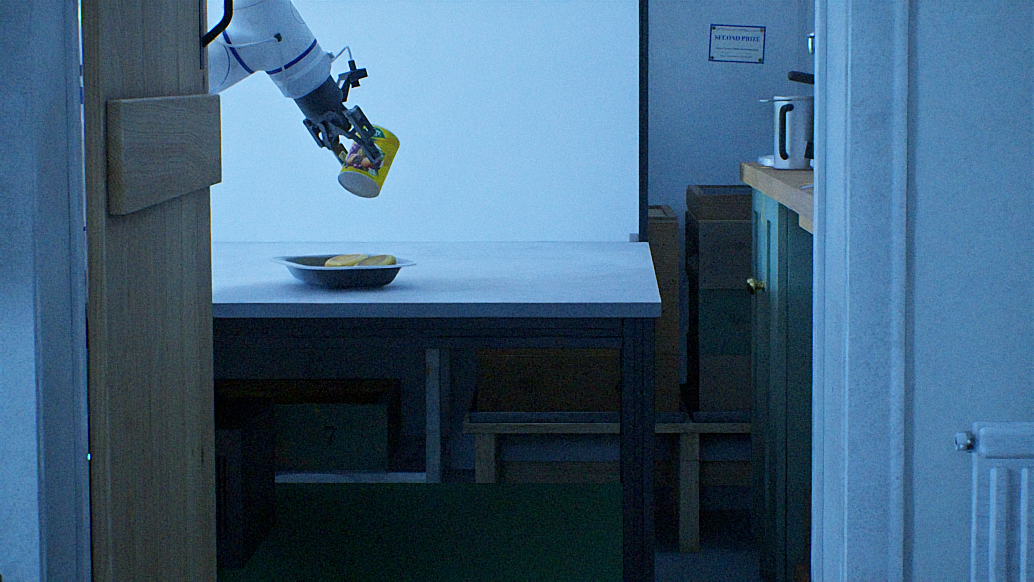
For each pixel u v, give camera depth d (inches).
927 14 93.92
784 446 177.13
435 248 187.31
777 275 175.99
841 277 95.18
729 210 208.27
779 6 226.76
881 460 95.33
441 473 209.46
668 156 228.24
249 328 144.42
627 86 192.67
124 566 108.15
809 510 173.17
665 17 227.01
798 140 180.30
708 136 228.00
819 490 101.78
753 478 198.50
